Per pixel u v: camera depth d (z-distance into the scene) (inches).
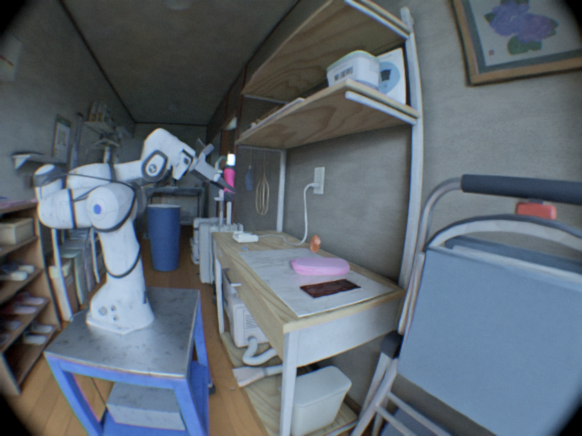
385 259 29.56
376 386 26.50
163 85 109.45
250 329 47.15
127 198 18.32
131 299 19.70
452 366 9.60
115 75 84.63
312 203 45.71
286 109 27.00
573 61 7.43
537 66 10.22
